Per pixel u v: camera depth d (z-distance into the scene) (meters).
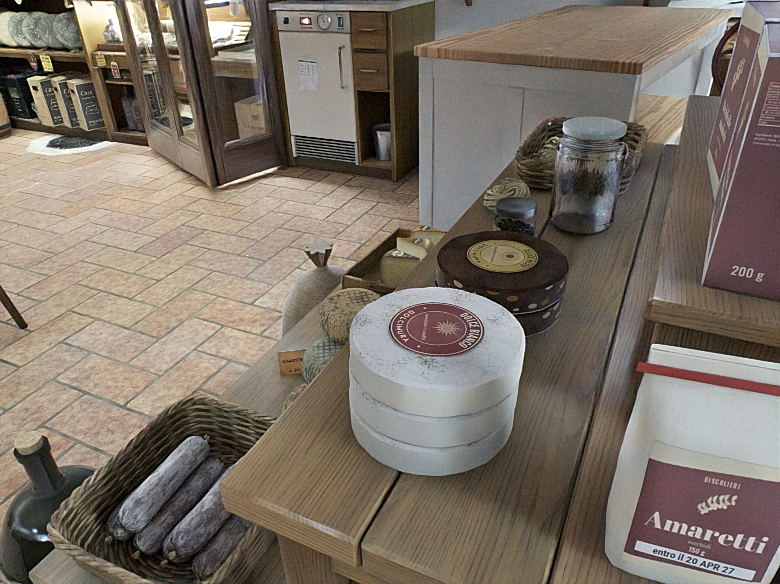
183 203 3.095
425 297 0.539
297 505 0.457
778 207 0.401
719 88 1.094
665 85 2.382
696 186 0.629
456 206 1.826
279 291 2.275
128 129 4.130
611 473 0.474
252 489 0.471
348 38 2.980
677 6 2.360
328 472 0.484
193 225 2.845
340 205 3.004
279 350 1.220
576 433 0.513
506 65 1.529
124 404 1.738
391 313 0.515
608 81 1.401
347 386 0.578
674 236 0.527
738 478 0.333
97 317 2.154
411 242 1.405
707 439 0.332
